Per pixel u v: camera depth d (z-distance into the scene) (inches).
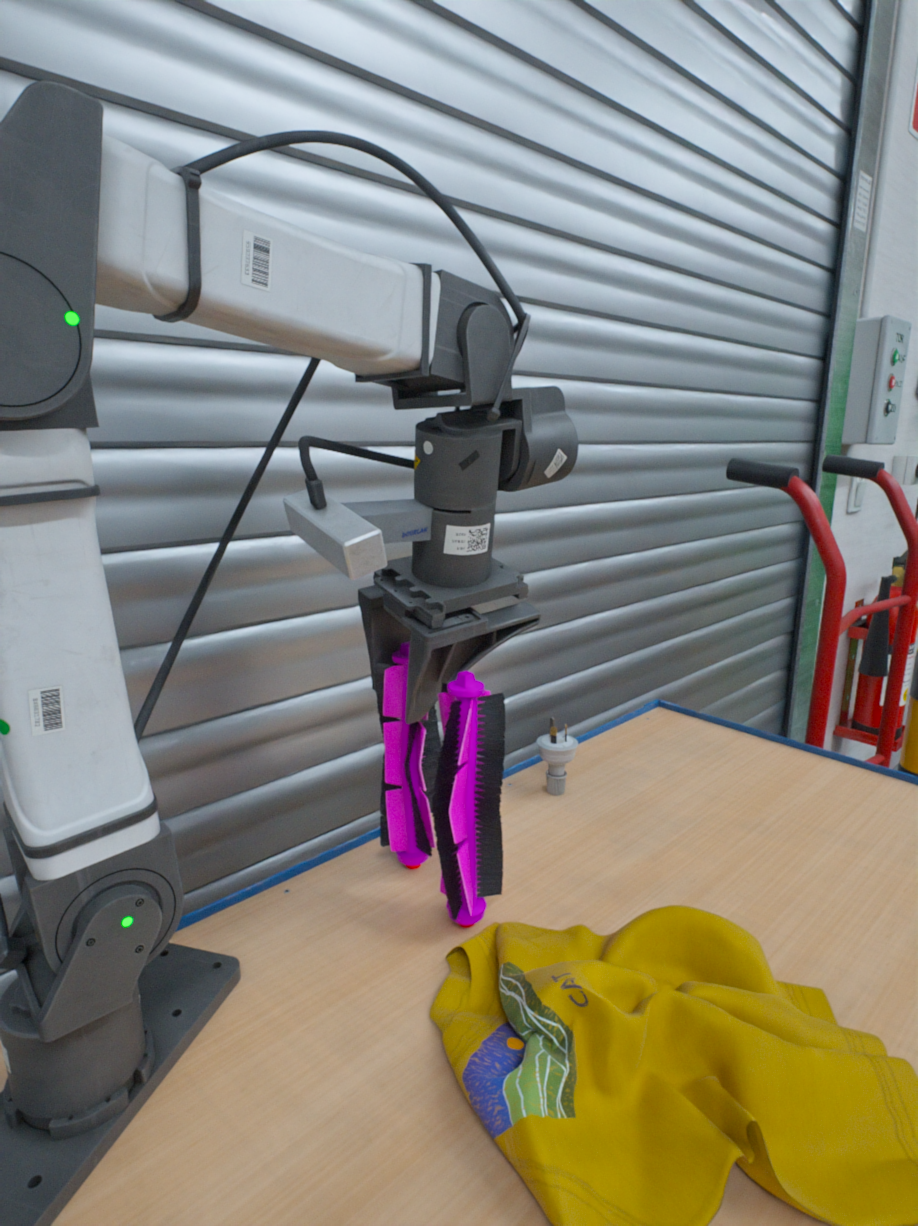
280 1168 13.08
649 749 30.82
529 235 29.67
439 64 25.24
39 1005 12.97
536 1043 14.40
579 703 38.16
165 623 21.92
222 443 22.27
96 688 12.46
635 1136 13.54
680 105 35.29
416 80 24.69
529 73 28.15
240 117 20.85
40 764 12.04
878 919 19.81
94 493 11.62
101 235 10.97
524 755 35.62
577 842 23.68
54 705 12.04
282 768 25.81
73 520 11.66
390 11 23.56
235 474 22.64
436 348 15.62
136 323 19.89
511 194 28.59
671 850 23.20
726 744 31.29
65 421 11.09
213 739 23.72
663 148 34.85
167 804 23.00
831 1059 14.17
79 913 12.68
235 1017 16.52
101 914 12.54
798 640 56.44
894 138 59.42
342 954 18.54
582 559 36.11
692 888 21.22
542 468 19.01
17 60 17.07
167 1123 13.95
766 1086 13.62
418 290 15.07
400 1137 13.65
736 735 32.24
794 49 41.75
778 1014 15.09
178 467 21.37
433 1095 14.53
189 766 23.32
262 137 14.45
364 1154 13.33
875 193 57.79
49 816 12.16
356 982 17.58
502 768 18.26
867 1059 14.33
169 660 17.71
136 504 20.75
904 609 45.56
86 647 12.23
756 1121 12.46
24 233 9.94
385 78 23.88
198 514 22.04
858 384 58.64
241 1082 14.84
